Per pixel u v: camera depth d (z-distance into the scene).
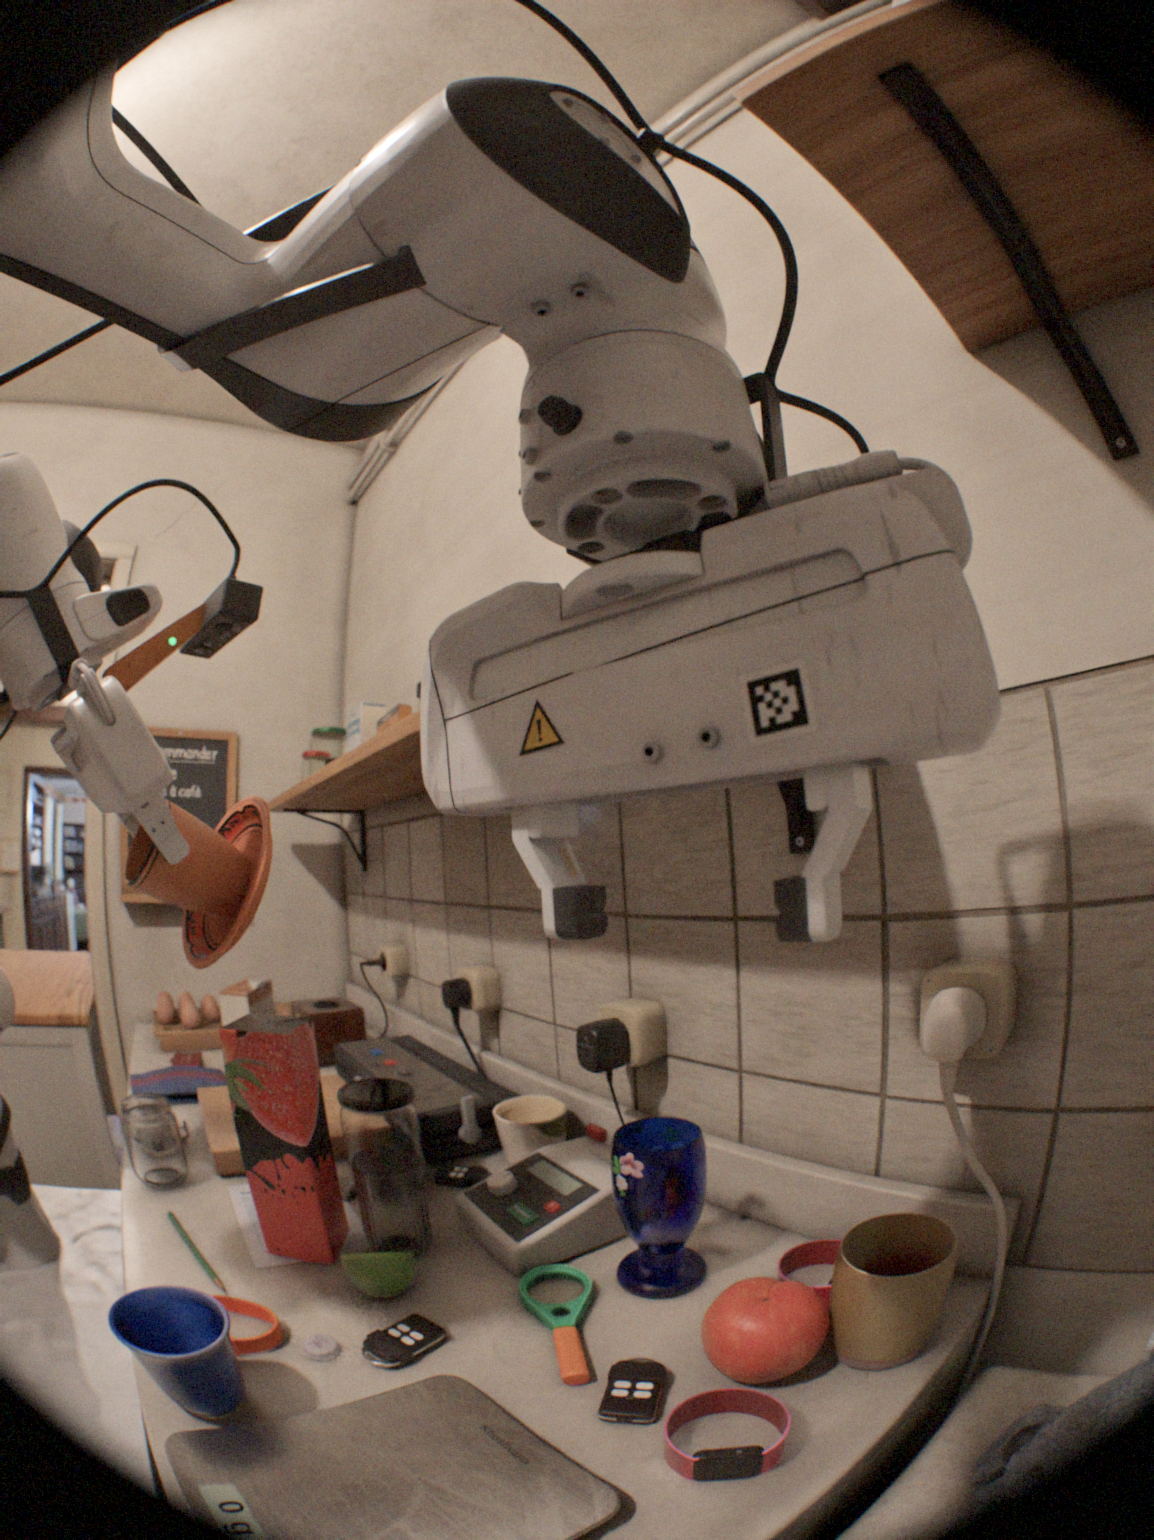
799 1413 0.205
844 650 0.147
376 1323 0.318
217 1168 0.512
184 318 0.146
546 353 0.187
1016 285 0.275
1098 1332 0.194
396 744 0.650
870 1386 0.213
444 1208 0.523
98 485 1.163
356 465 1.677
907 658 0.137
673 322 0.177
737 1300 0.280
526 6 0.092
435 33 0.426
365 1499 0.121
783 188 0.493
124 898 1.098
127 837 1.157
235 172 0.624
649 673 0.182
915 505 0.137
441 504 1.143
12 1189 0.348
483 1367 0.279
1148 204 0.138
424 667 0.237
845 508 0.148
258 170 0.641
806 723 0.151
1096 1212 0.249
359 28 0.373
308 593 1.547
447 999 0.846
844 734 0.146
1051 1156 0.296
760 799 0.545
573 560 0.783
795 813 0.496
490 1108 0.680
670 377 0.170
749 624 0.166
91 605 0.297
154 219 0.112
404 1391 0.230
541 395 0.186
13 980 1.201
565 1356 0.284
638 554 0.174
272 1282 0.344
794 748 0.154
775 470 0.195
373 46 0.425
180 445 1.320
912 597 0.137
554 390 0.181
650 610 0.186
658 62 0.529
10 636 0.253
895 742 0.139
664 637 0.183
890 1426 0.170
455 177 0.114
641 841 0.662
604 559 0.232
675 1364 0.279
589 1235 0.444
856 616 0.146
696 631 0.176
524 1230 0.428
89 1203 0.510
